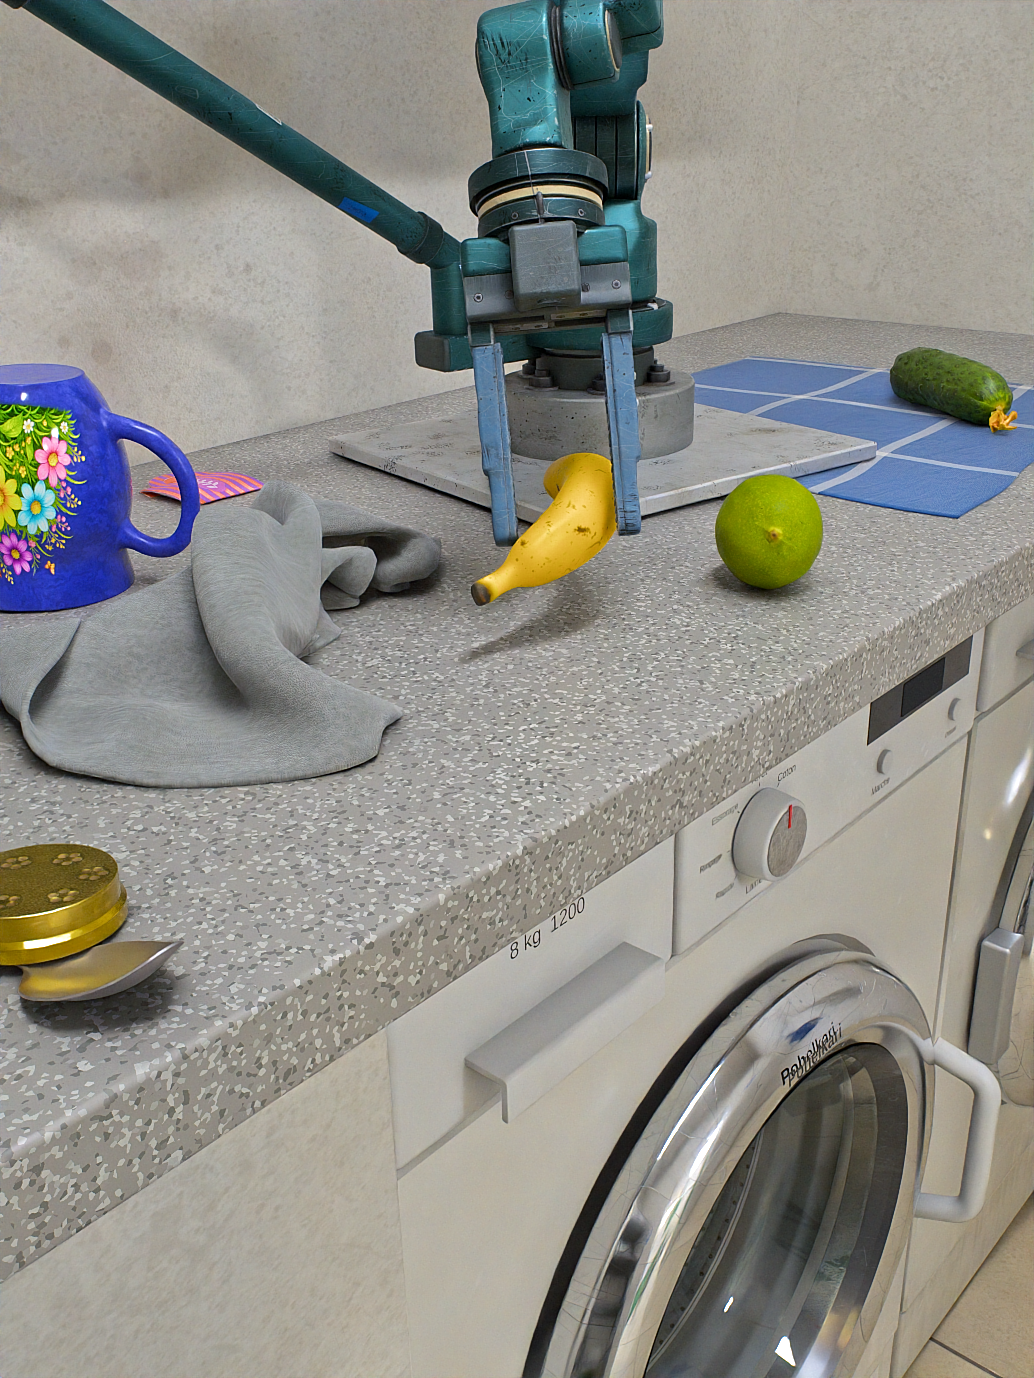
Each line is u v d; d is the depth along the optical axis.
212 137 1.041
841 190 1.626
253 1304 0.515
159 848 0.510
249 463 1.052
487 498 0.909
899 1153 1.013
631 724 0.600
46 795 0.551
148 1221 0.463
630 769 0.560
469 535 0.865
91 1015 0.417
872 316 1.650
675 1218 0.737
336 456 1.067
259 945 0.449
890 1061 0.948
